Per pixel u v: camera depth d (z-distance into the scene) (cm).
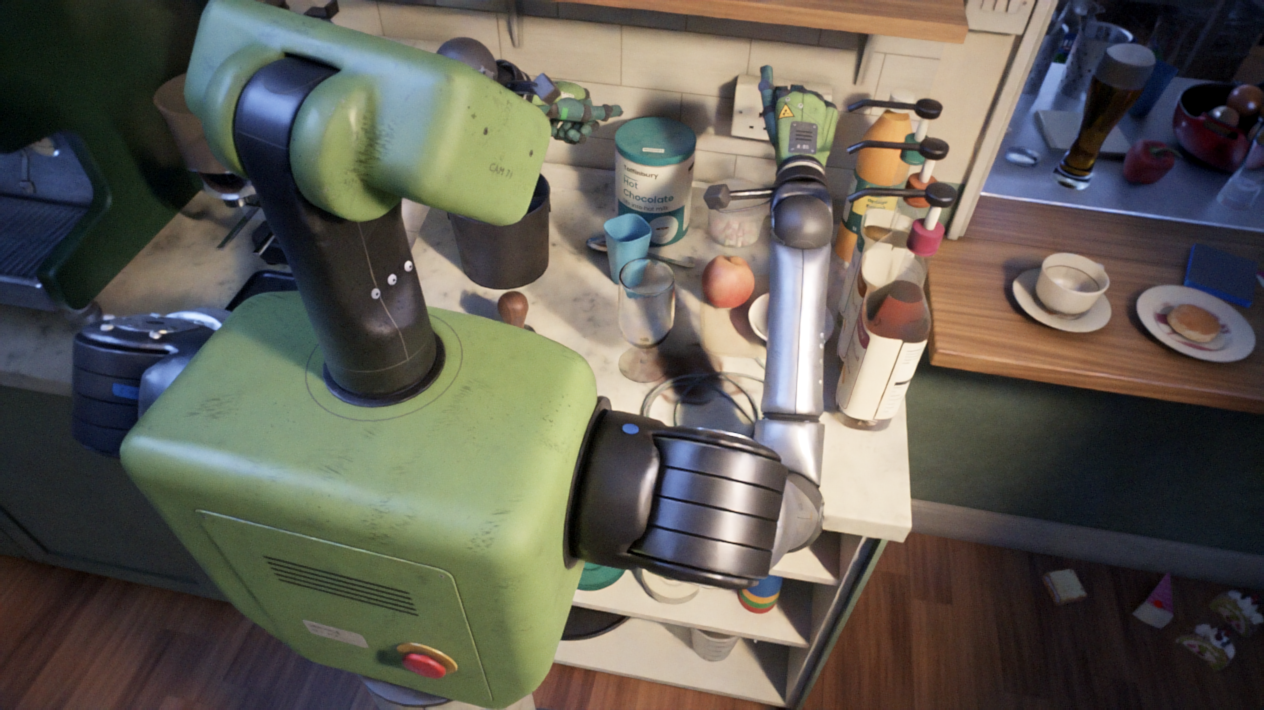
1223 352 113.9
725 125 127.9
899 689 170.7
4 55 90.6
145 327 59.1
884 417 101.4
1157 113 165.2
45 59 95.8
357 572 49.8
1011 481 178.8
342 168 36.8
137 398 57.2
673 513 50.8
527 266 120.1
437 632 54.0
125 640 174.5
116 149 108.8
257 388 50.4
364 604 53.5
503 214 42.2
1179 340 116.7
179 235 129.9
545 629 52.7
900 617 182.2
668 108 127.6
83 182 111.5
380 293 46.0
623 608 142.1
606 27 119.7
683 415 105.7
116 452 57.8
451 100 35.4
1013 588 187.7
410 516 44.7
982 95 116.1
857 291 101.6
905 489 98.2
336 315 44.4
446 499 45.1
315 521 46.2
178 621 177.8
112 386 56.6
